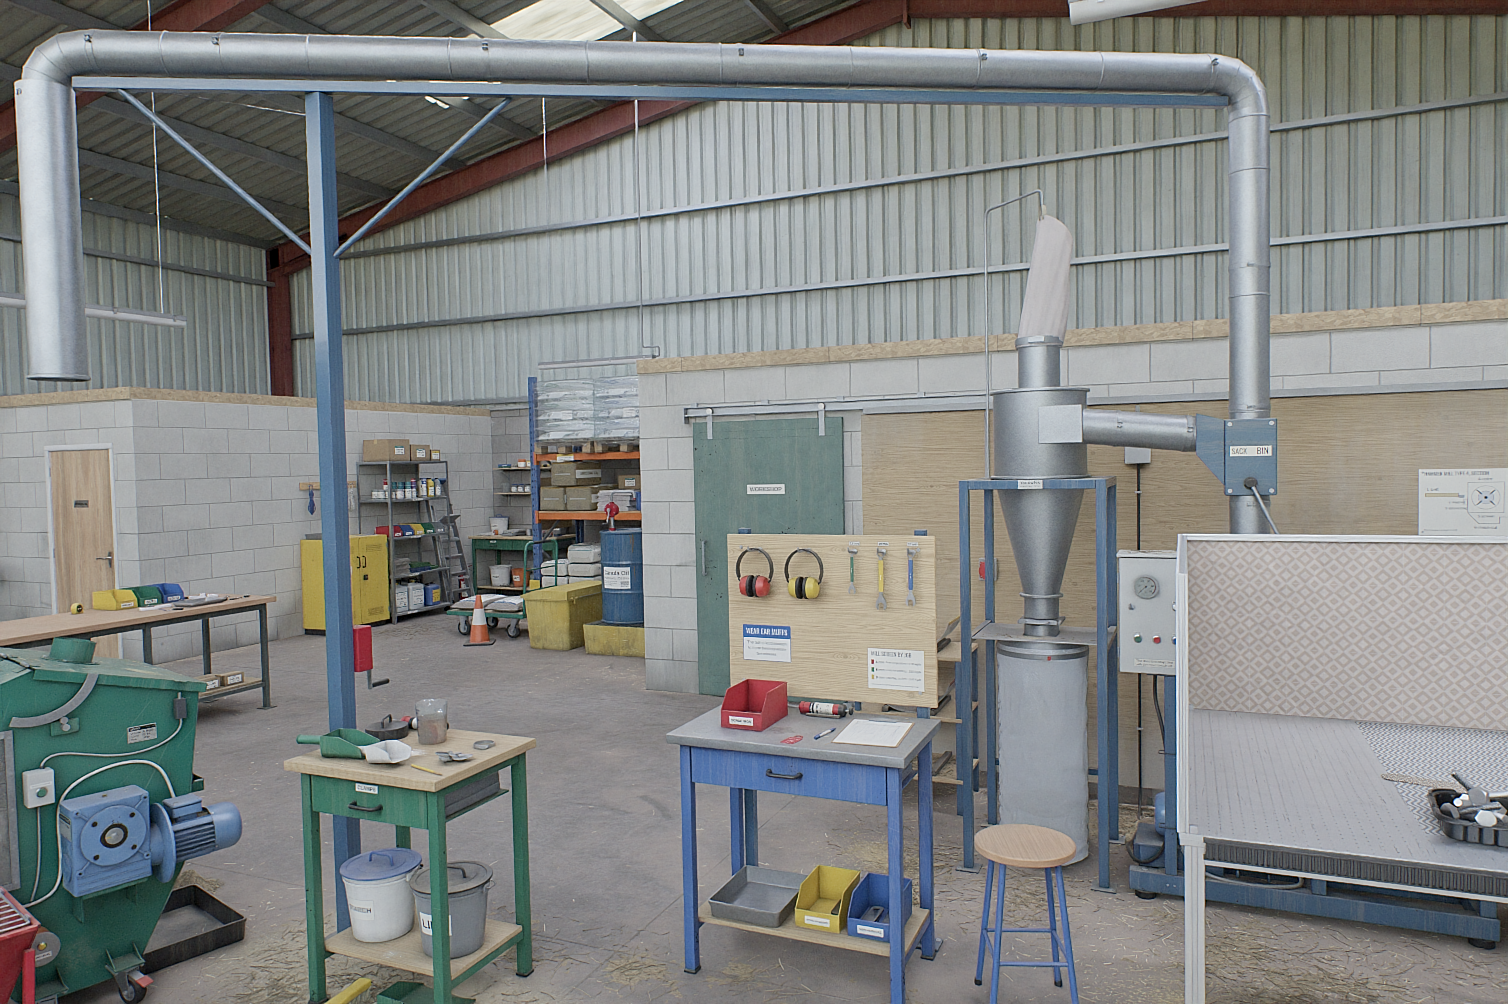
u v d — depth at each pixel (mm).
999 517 5341
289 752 6442
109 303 13480
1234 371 4092
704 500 7662
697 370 7700
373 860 3535
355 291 15413
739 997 3376
